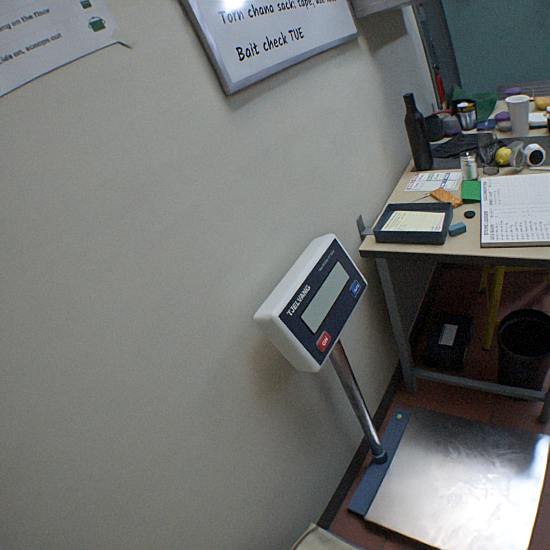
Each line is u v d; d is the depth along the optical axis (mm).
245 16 558
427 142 1049
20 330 341
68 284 386
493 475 818
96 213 409
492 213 762
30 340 350
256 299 648
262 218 648
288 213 706
